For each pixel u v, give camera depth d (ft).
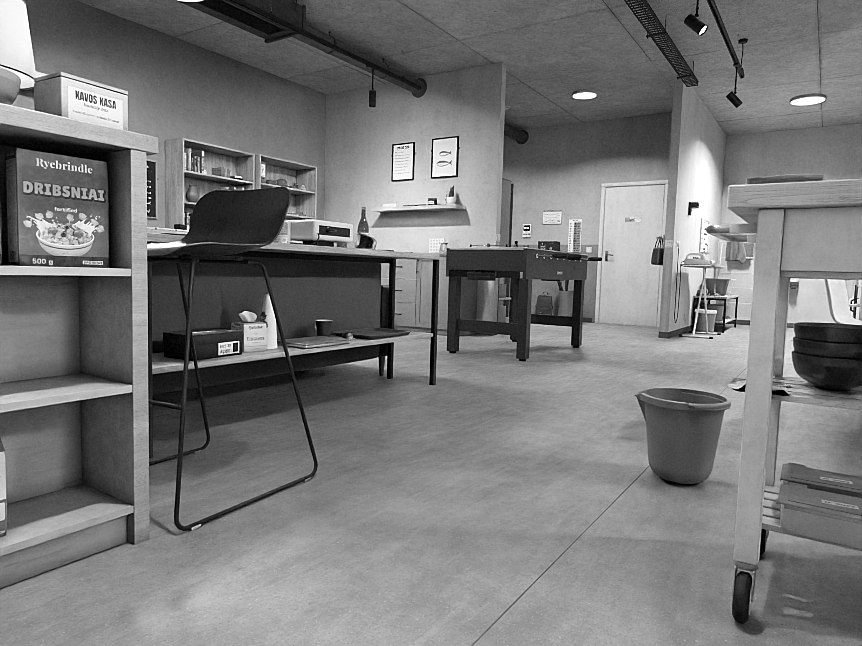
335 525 5.357
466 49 20.478
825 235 3.709
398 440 8.108
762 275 3.871
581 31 18.685
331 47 17.865
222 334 8.035
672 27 18.199
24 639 3.618
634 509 5.928
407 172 24.002
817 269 3.741
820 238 3.724
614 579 4.542
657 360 16.799
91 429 5.161
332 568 4.585
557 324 19.602
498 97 21.691
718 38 18.926
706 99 25.346
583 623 3.954
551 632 3.844
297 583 4.352
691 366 15.826
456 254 16.564
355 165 25.525
